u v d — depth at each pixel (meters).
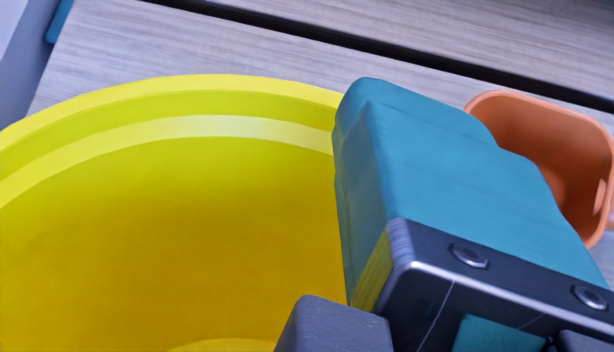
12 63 0.973
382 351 0.087
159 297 0.326
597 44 0.456
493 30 0.456
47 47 1.065
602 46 0.455
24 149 0.211
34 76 1.048
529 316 0.095
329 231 0.266
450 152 0.133
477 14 0.460
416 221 0.105
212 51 0.446
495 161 0.137
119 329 0.335
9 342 0.268
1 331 0.259
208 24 0.452
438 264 0.093
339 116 0.158
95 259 0.274
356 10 0.458
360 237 0.114
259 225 0.276
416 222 0.101
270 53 0.447
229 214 0.270
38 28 1.022
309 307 0.089
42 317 0.279
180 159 0.236
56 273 0.265
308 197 0.251
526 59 0.450
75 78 0.438
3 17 0.951
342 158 0.142
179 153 0.233
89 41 0.446
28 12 0.980
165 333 0.365
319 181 0.240
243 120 0.224
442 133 0.140
